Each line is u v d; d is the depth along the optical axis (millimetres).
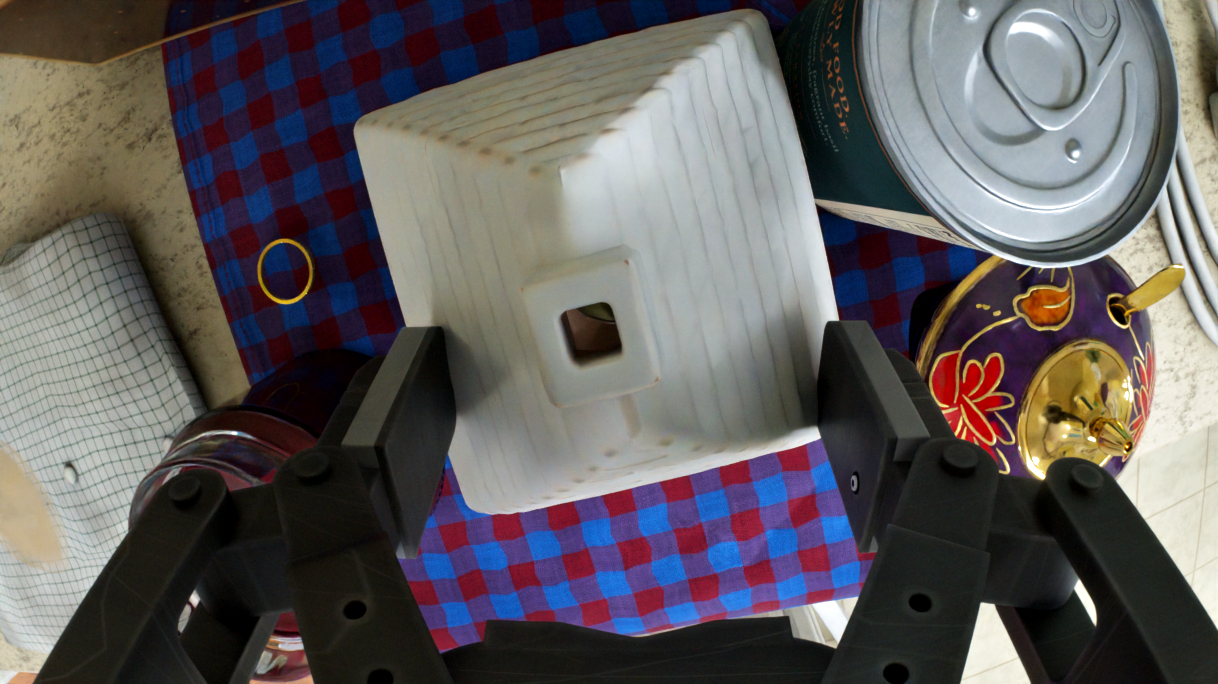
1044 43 98
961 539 75
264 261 208
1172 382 214
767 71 125
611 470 108
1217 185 195
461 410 133
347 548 70
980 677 1300
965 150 102
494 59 193
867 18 95
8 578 233
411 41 192
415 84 195
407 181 119
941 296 197
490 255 106
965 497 81
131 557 72
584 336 206
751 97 121
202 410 213
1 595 239
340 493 84
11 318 198
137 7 145
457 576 231
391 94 196
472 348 120
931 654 56
